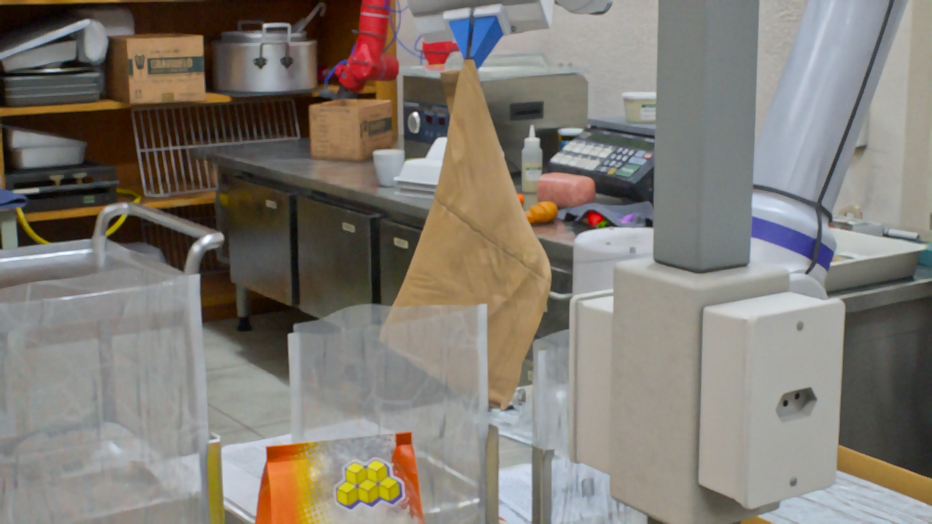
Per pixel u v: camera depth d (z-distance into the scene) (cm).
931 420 323.6
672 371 89.4
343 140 501.2
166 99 533.6
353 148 500.4
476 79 136.0
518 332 137.8
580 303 97.0
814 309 85.9
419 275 138.1
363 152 501.7
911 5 365.5
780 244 177.1
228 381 490.3
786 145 181.1
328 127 502.3
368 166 488.9
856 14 181.8
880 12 182.2
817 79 181.5
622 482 94.9
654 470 92.0
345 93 553.7
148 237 596.8
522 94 457.8
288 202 470.6
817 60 182.0
